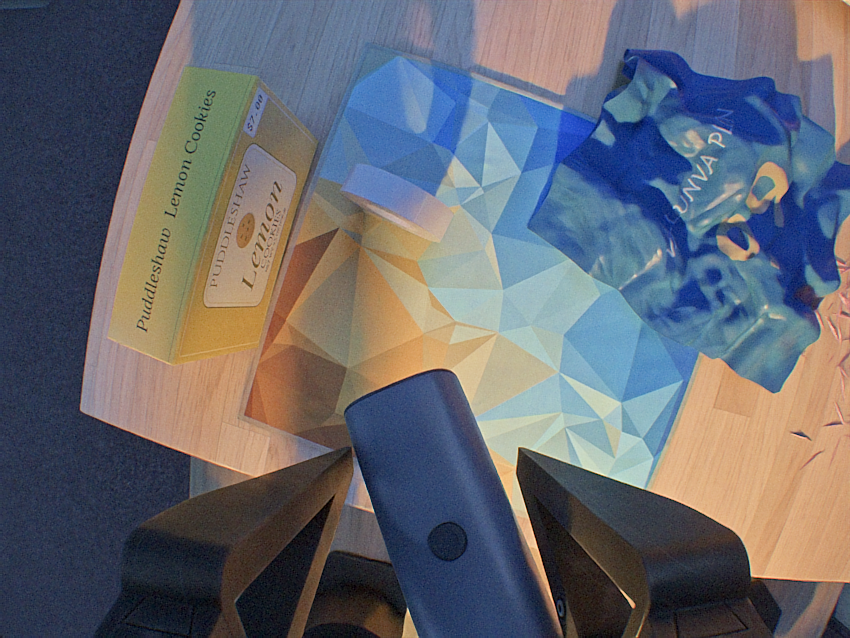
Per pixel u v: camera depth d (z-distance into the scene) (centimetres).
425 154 33.0
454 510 11.9
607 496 9.1
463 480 12.2
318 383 34.1
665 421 33.8
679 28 32.1
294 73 33.1
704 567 6.2
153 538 6.7
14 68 121.6
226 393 34.6
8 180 124.1
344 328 33.8
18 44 121.0
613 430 33.9
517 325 33.6
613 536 7.4
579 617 9.0
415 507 12.1
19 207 124.6
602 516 8.1
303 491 9.9
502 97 32.6
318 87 33.1
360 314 33.7
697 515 7.5
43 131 122.9
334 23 32.7
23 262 125.6
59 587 132.9
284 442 34.8
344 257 33.5
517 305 33.5
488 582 11.0
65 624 134.0
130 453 128.5
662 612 6.1
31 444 129.4
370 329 33.8
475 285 33.5
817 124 32.3
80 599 132.9
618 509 8.3
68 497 130.2
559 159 32.8
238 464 35.0
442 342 33.7
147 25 120.3
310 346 34.0
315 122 33.3
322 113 33.2
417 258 33.4
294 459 34.8
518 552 11.5
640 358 33.5
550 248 33.2
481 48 32.7
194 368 34.6
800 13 31.6
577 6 32.2
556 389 33.8
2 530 132.2
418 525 11.9
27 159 123.5
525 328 33.6
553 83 32.7
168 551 6.5
